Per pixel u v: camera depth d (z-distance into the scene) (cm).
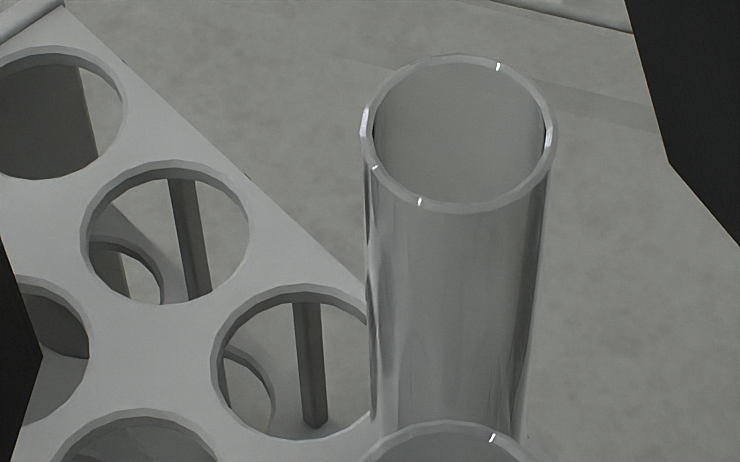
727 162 6.4
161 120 24.9
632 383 33.9
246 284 23.6
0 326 7.0
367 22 37.8
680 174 7.1
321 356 26.0
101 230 29.3
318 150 36.6
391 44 37.5
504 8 38.3
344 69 37.6
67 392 27.8
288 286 23.6
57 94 27.1
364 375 34.1
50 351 28.2
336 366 34.2
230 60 37.7
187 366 23.0
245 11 38.0
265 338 34.5
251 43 38.0
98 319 23.4
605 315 34.7
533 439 33.4
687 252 35.3
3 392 6.9
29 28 25.7
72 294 23.5
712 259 35.3
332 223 35.7
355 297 23.5
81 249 23.9
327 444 22.5
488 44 37.5
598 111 36.9
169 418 22.7
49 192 24.3
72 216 24.1
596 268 35.2
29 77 26.4
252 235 24.0
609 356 34.2
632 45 37.6
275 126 36.9
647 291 34.9
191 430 22.7
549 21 38.2
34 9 25.7
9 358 7.0
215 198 36.1
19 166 27.6
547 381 34.0
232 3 38.1
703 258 35.3
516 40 37.6
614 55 37.3
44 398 27.8
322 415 27.3
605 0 38.4
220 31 38.1
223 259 35.4
